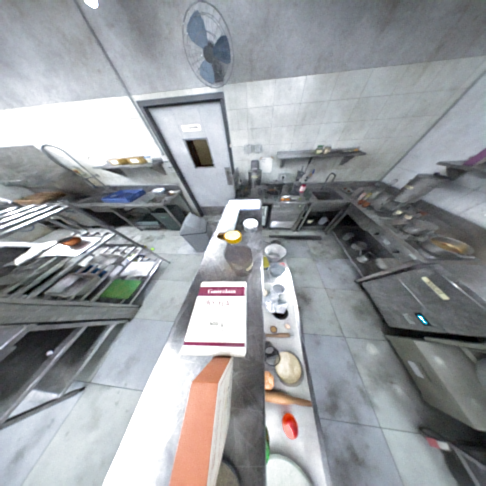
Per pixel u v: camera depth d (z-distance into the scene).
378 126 1.440
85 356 1.082
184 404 0.211
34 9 0.981
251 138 1.620
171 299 1.586
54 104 1.459
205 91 1.294
